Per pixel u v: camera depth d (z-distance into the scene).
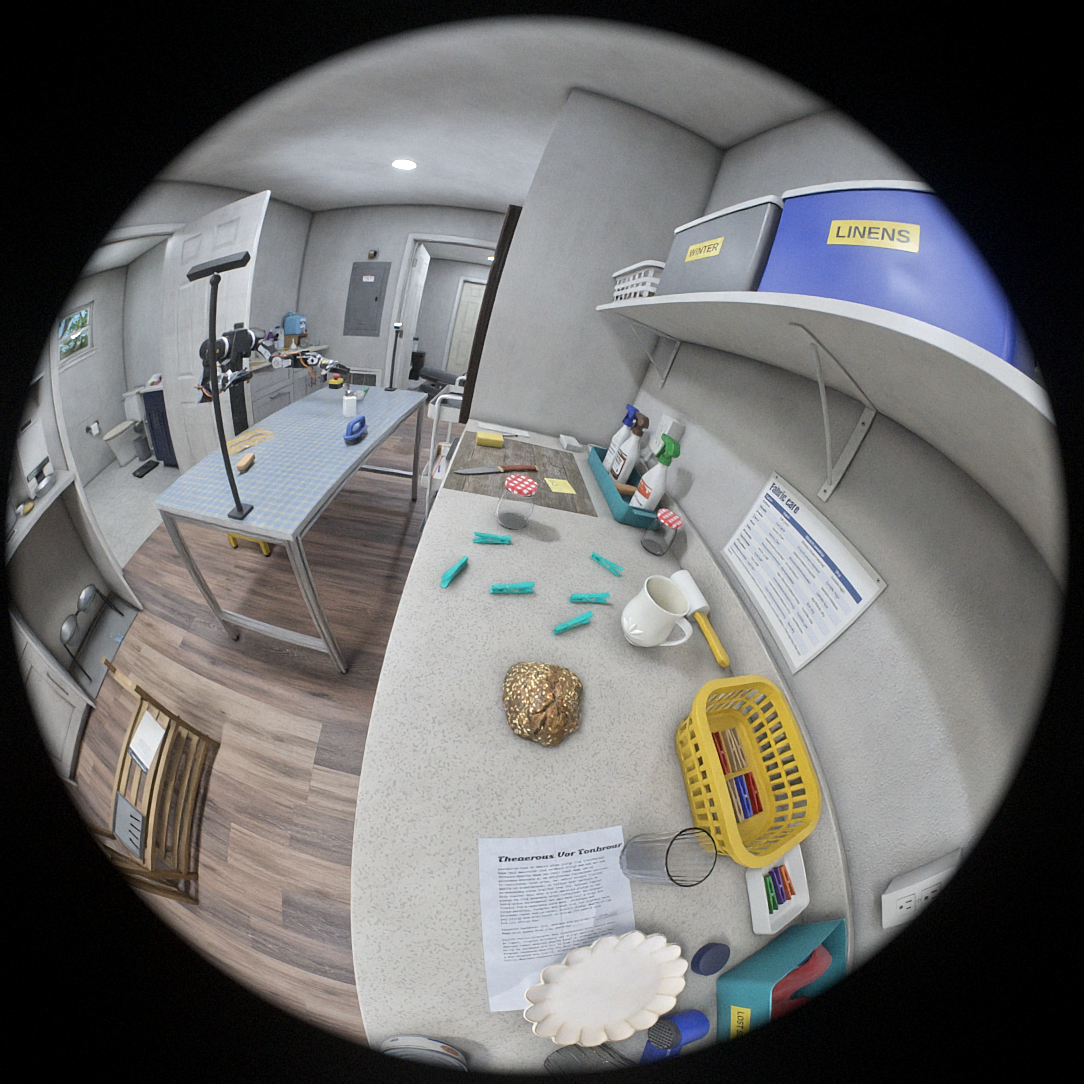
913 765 0.113
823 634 0.333
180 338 0.718
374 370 2.604
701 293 0.323
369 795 0.226
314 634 1.173
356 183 0.955
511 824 0.245
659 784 0.310
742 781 0.307
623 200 0.594
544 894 0.184
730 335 0.432
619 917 0.163
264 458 0.794
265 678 0.921
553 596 0.533
